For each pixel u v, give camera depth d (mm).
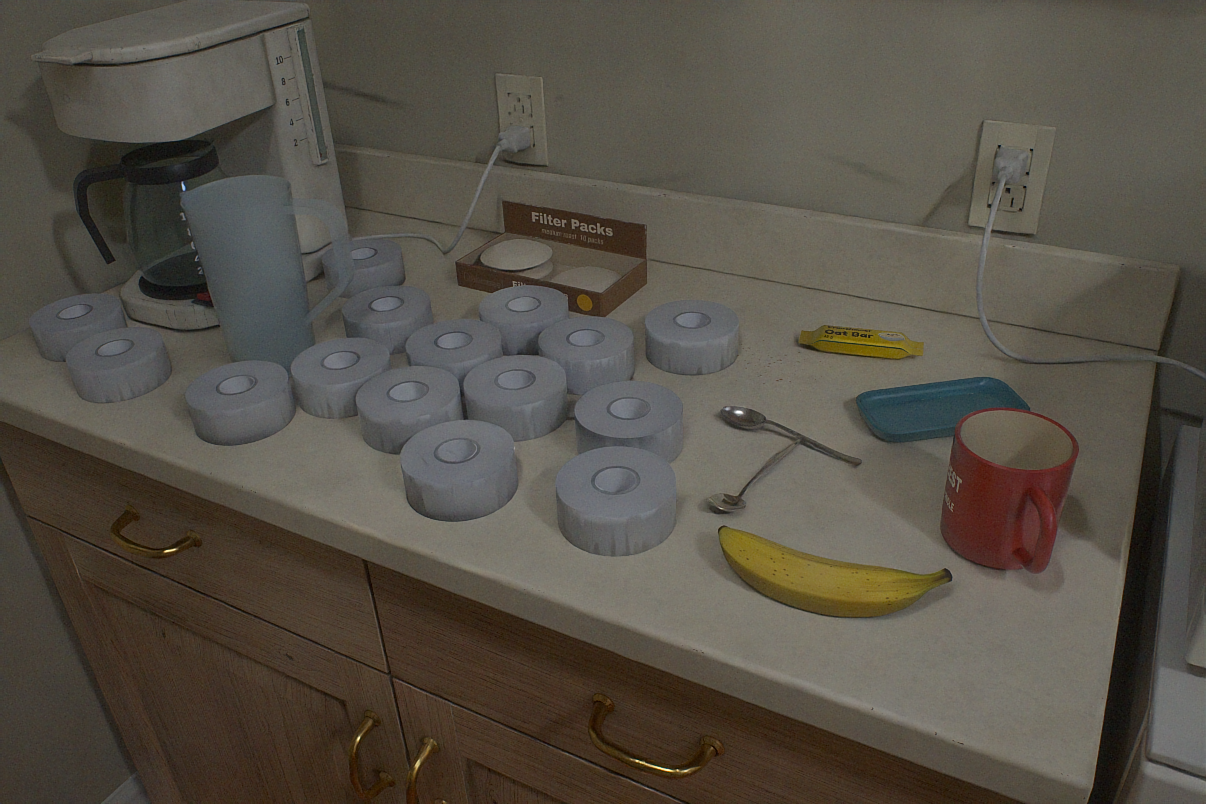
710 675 691
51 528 1186
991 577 732
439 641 886
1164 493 979
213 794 1349
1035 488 689
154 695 1281
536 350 1050
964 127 1025
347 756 995
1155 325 991
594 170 1270
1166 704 698
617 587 741
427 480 803
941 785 670
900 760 678
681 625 705
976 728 616
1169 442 1076
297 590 966
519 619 812
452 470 814
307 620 984
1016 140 1001
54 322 1088
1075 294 1015
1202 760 656
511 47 1242
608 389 912
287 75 1127
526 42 1228
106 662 1306
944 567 744
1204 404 1038
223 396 933
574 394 982
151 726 1358
